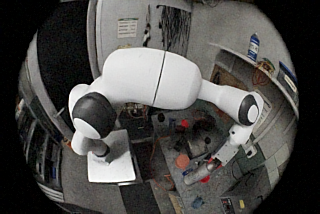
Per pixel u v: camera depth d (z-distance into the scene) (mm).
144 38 825
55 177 459
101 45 757
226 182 404
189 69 133
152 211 675
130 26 719
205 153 590
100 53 811
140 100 156
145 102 160
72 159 1003
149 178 1096
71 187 582
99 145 435
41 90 261
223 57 598
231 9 240
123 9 542
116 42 801
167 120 867
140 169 1191
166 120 867
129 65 124
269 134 248
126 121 1194
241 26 276
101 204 597
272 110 238
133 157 1203
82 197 547
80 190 635
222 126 745
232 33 398
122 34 757
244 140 202
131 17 644
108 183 638
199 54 886
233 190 266
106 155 512
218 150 274
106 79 137
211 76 789
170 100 146
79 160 1049
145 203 775
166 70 127
